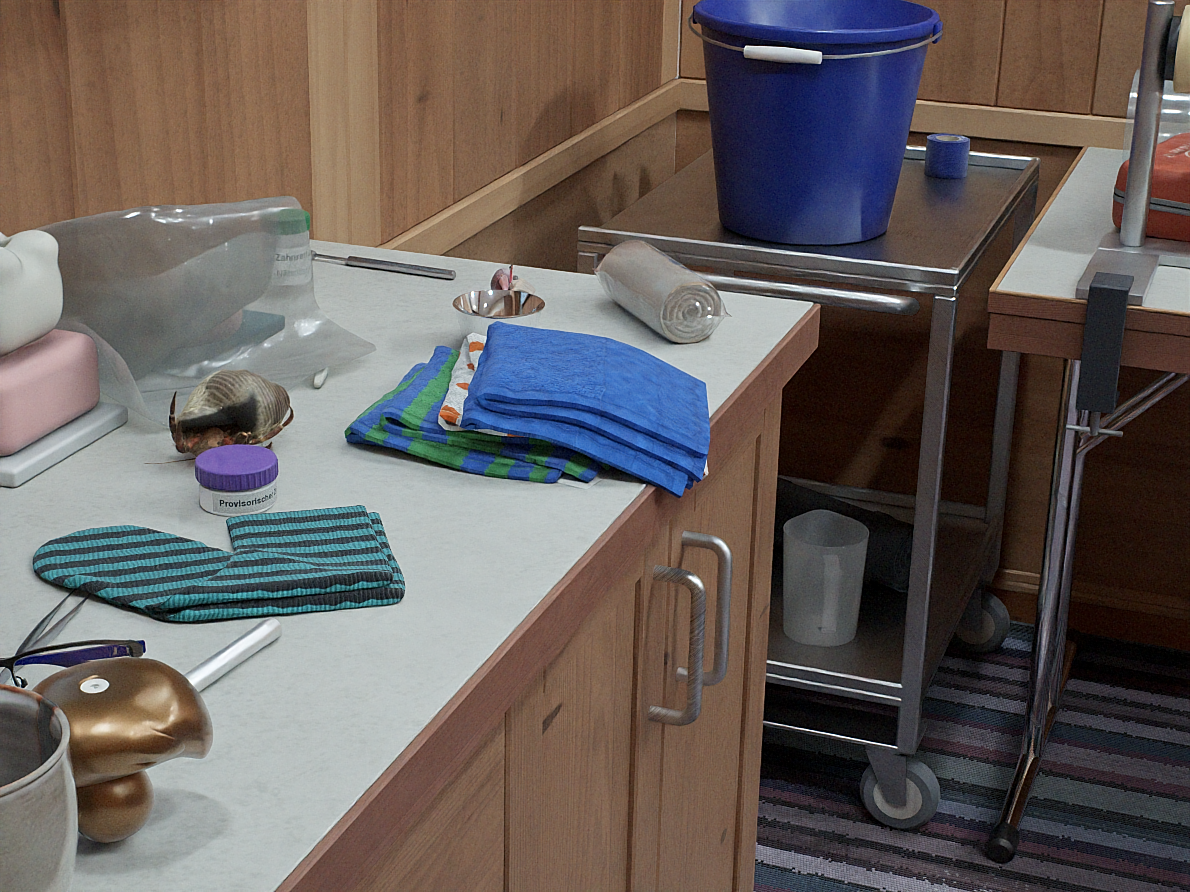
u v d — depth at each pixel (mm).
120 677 867
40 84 1546
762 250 2337
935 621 2668
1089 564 3071
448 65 2249
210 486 1223
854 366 3094
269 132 1890
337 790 940
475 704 1044
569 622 1168
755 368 1508
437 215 2278
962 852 2522
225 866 880
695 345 1554
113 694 856
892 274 2293
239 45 1816
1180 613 3030
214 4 1766
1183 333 2142
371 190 2111
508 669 1083
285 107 1912
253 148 1866
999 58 2869
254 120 1861
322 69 1971
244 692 1025
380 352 1522
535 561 1180
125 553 1163
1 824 741
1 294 1258
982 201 2633
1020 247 2357
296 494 1265
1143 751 2766
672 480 1293
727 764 1729
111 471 1293
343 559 1161
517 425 1285
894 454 3120
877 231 2447
